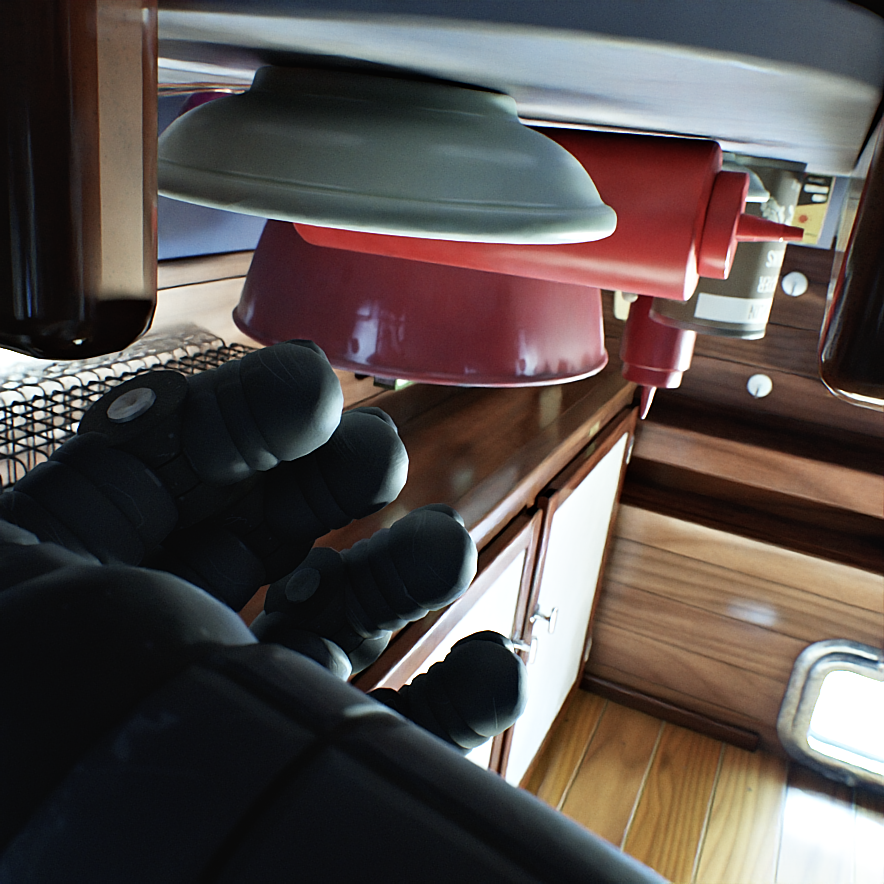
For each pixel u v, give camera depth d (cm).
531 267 31.0
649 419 156.4
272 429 9.7
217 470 9.8
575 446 120.0
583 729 161.6
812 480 143.2
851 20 8.1
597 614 167.9
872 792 152.5
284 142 13.3
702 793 149.2
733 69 8.0
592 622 163.9
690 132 25.5
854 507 141.4
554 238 14.0
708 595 156.7
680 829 141.5
